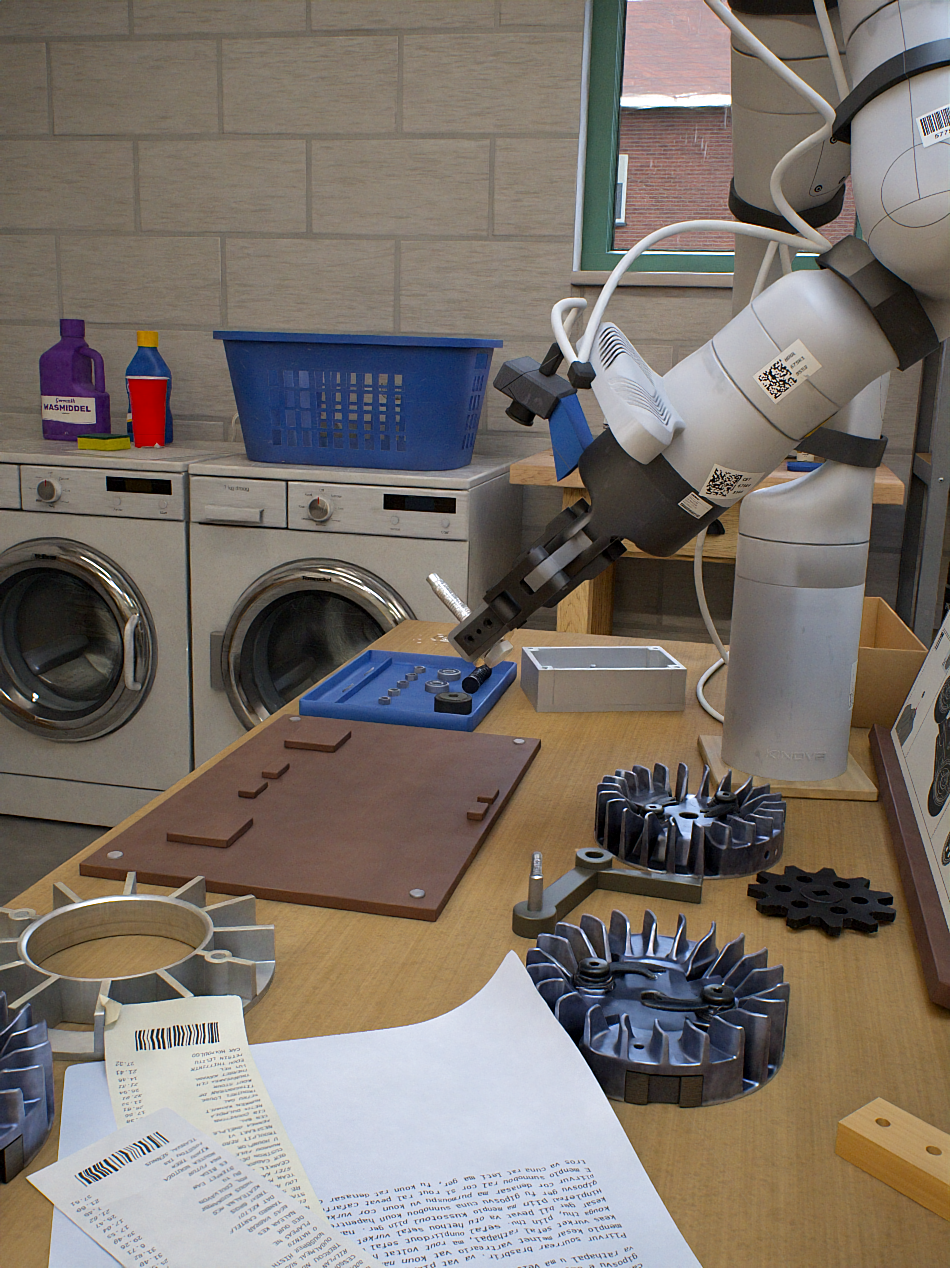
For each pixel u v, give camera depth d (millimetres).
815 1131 515
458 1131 506
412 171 2966
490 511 2689
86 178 3152
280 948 654
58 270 3223
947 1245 452
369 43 2926
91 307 3221
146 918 661
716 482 635
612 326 640
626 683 1094
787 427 620
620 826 793
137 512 2672
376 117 2958
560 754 979
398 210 2993
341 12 2926
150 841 766
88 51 3081
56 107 3129
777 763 905
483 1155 492
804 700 892
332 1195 466
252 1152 488
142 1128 500
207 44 3013
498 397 3033
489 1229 451
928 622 2532
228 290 3131
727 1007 562
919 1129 494
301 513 2567
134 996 579
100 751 2823
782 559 876
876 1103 511
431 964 642
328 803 838
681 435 628
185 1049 550
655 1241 447
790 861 786
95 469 2676
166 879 721
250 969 591
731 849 753
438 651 1294
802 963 655
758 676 901
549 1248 442
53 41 3098
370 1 2906
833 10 697
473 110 2906
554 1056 536
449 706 1049
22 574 2735
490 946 663
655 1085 528
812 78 719
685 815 815
